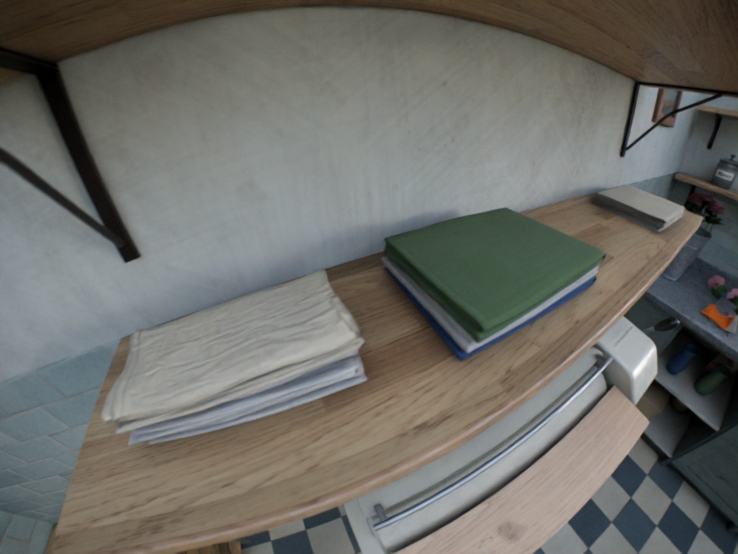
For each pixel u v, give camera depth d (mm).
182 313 306
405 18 227
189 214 253
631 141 555
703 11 96
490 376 204
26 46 79
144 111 179
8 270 164
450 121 324
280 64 213
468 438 177
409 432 174
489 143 368
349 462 159
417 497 405
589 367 523
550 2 162
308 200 307
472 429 170
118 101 162
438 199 386
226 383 159
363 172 317
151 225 237
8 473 253
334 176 305
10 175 133
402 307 285
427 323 262
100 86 146
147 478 138
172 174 223
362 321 273
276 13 182
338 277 341
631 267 300
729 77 200
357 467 156
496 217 345
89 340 254
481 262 256
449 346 232
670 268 925
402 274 294
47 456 287
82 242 203
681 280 931
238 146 241
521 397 185
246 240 299
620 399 493
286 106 239
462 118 328
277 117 242
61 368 243
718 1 80
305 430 180
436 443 165
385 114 287
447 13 225
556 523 332
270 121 241
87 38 107
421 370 218
